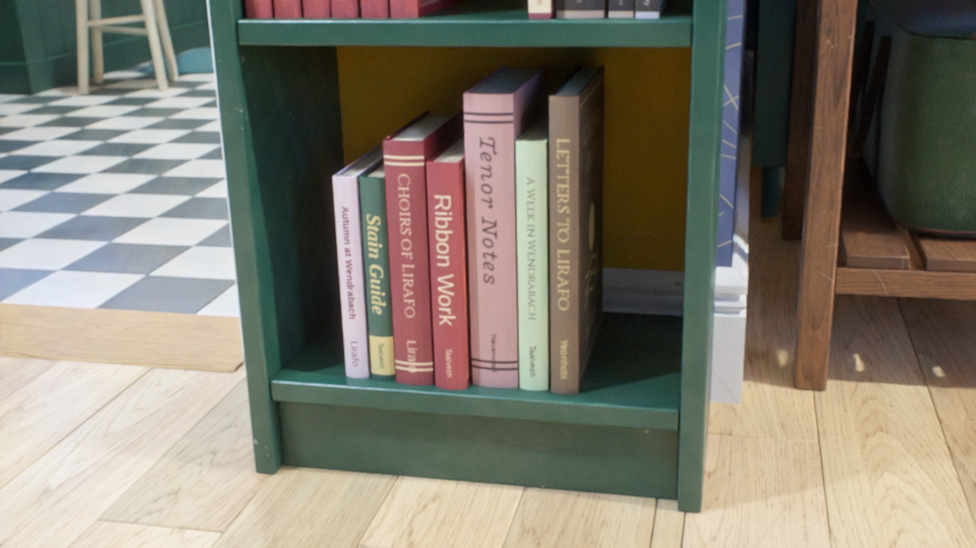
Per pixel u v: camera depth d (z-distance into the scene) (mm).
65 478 1117
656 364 1099
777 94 1829
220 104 998
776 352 1376
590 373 1082
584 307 1053
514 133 983
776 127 1846
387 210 1018
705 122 911
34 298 1629
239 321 1365
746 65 2609
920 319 1470
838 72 1154
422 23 940
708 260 947
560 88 1000
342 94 1236
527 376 1046
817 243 1214
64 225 1997
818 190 1196
